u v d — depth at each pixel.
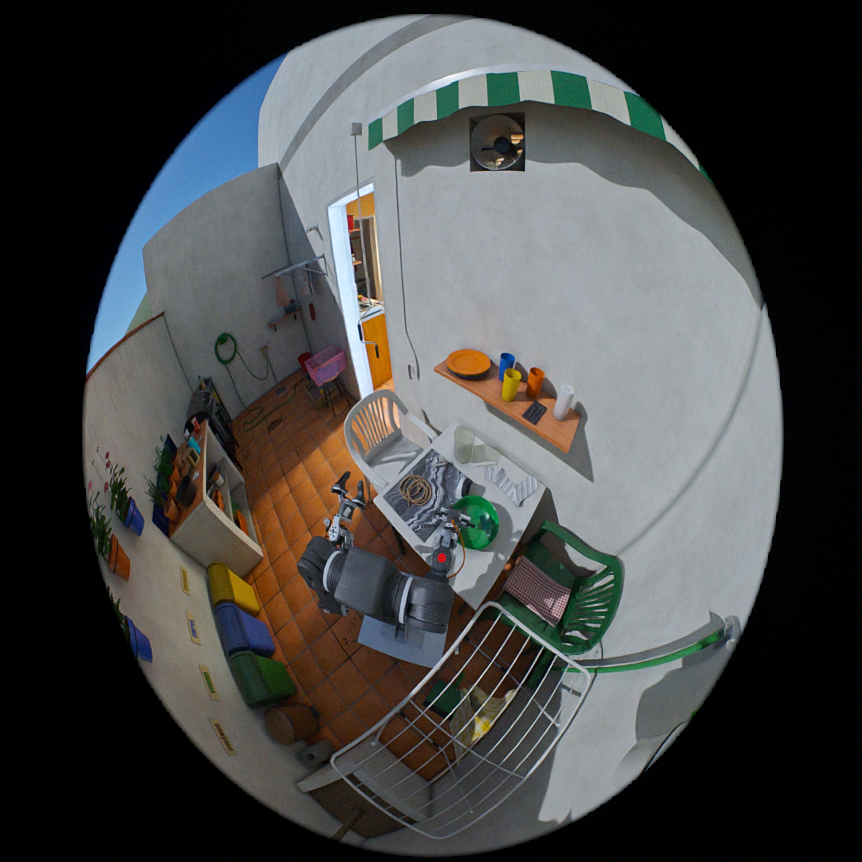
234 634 0.704
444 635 0.887
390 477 1.580
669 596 0.326
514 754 0.406
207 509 0.933
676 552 0.399
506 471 1.198
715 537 0.197
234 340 2.252
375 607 0.370
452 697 0.938
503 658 1.086
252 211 1.562
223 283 1.777
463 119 0.428
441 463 1.242
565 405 0.750
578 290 0.602
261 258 2.098
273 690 0.624
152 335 0.788
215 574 0.902
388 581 0.424
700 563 0.233
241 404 2.803
